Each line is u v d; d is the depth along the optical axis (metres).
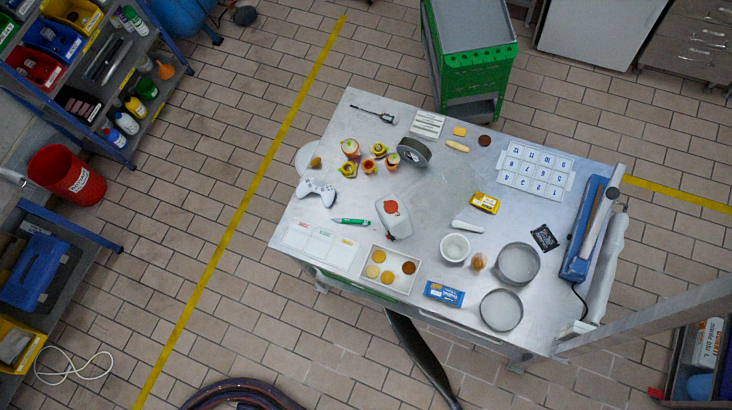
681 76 2.998
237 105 3.265
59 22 2.524
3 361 2.620
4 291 2.570
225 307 2.791
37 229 2.833
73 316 2.868
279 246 1.977
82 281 2.940
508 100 3.065
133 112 3.098
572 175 1.941
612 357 2.488
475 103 2.996
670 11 2.498
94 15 2.530
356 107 2.162
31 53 2.472
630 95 2.989
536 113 3.013
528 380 2.492
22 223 2.858
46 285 2.606
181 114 3.288
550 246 1.856
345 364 2.614
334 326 2.690
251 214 2.977
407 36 3.316
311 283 2.788
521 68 3.136
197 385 2.656
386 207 1.787
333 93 3.218
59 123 2.784
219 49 3.447
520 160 1.994
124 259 2.961
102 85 2.812
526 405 2.452
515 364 2.432
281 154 3.100
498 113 2.856
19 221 2.941
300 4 3.513
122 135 3.069
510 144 2.023
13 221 2.903
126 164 3.091
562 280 1.814
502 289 1.789
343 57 3.311
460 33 2.400
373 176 2.042
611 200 1.642
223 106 3.274
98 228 3.053
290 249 1.968
